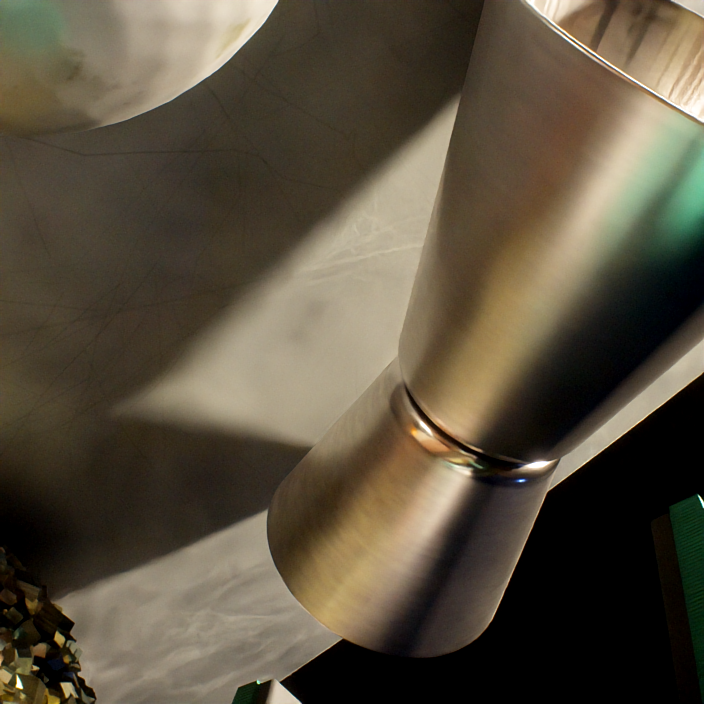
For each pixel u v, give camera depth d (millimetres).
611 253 90
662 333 97
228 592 176
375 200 126
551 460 118
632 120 81
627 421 186
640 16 116
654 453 1991
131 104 64
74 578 157
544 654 2526
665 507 2185
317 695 2197
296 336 138
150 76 61
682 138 80
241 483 156
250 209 120
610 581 2352
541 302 97
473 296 103
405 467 121
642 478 2046
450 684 2425
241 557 170
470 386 109
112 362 129
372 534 125
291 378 143
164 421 140
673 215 85
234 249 123
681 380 184
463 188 100
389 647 132
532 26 85
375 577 127
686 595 67
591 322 97
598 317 96
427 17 110
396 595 127
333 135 117
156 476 147
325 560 130
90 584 160
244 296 129
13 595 126
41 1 52
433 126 121
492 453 115
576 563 2208
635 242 88
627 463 1976
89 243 115
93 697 135
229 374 138
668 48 118
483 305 102
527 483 121
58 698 127
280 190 120
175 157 111
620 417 184
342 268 132
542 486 125
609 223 88
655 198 84
